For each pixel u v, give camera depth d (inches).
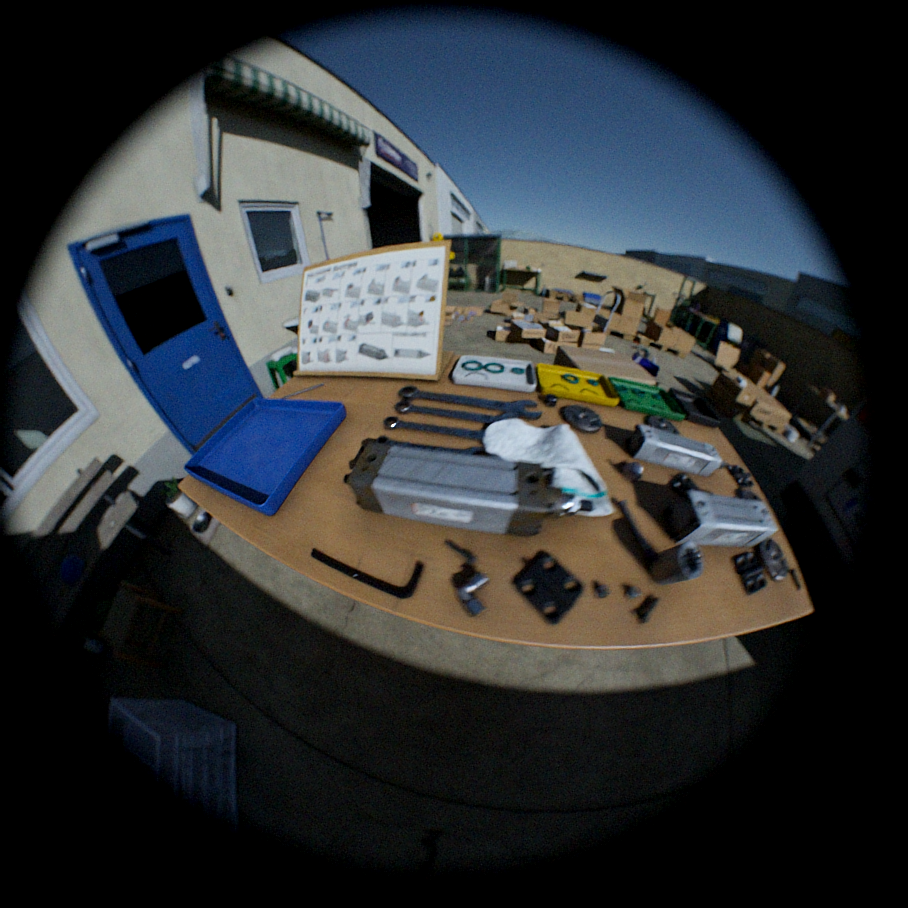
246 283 61.91
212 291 50.17
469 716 21.02
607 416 15.22
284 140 41.13
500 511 8.18
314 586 36.72
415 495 8.65
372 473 9.35
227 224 43.97
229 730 13.75
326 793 10.28
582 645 5.83
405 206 222.89
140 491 38.33
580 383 18.56
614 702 18.17
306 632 30.25
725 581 5.54
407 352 19.45
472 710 21.68
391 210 229.29
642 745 11.17
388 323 19.12
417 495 8.63
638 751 10.67
